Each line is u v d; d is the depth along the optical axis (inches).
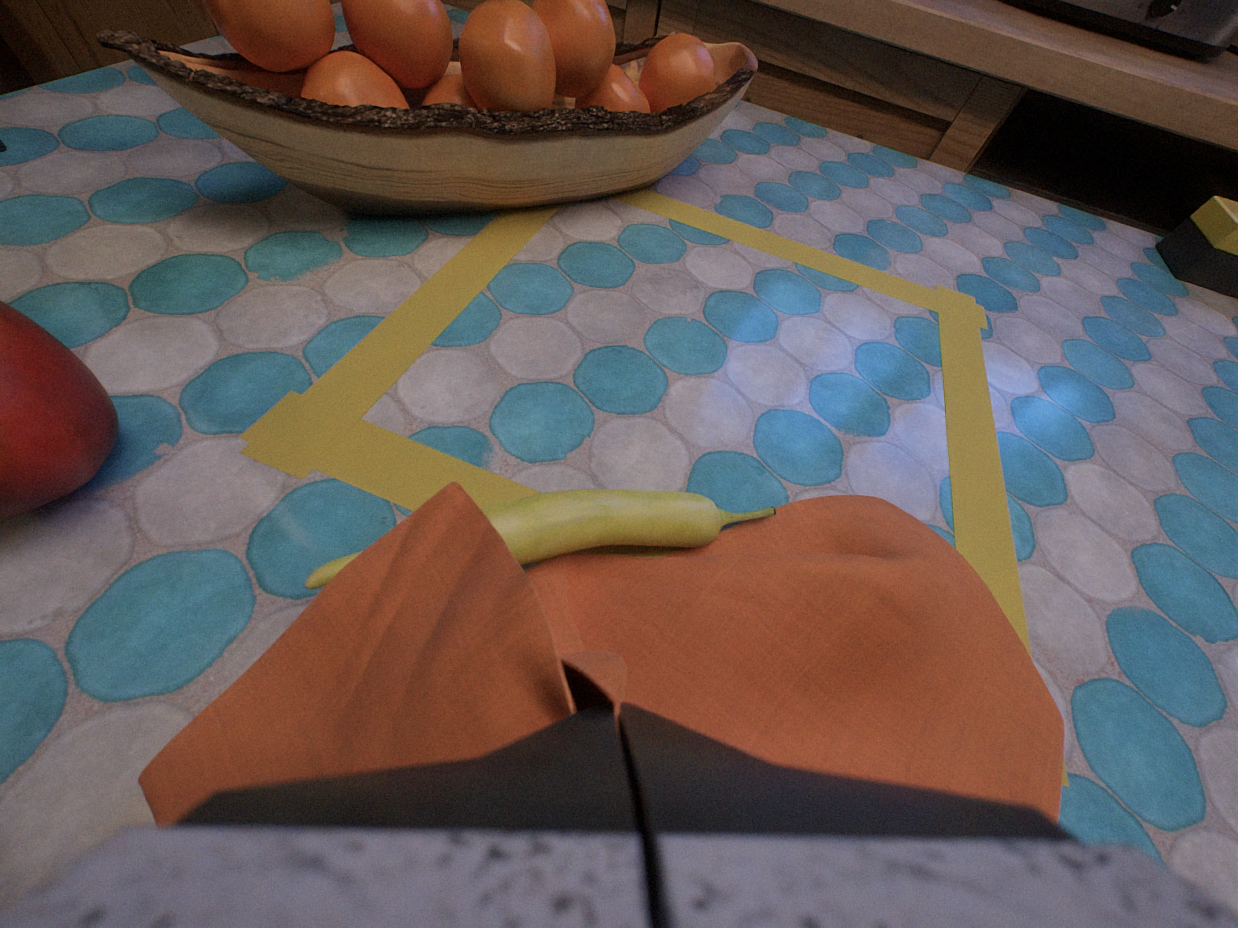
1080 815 7.03
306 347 9.72
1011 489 10.58
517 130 10.81
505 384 10.00
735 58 14.08
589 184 13.53
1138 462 11.79
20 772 5.52
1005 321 14.56
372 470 8.39
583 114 11.34
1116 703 8.12
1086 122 34.79
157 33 34.36
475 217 13.26
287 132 9.50
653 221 14.64
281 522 7.63
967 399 12.11
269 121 9.24
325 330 10.06
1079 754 7.53
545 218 13.76
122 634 6.43
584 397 10.14
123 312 9.49
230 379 9.00
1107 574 9.66
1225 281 17.83
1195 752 7.85
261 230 11.54
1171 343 15.40
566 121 11.17
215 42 16.83
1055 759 7.36
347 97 10.12
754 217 15.79
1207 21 21.51
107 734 5.83
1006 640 7.95
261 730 5.28
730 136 19.30
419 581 5.48
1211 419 13.33
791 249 14.97
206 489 7.74
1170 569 9.99
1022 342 14.05
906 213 17.80
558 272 12.45
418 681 4.49
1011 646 7.95
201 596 6.85
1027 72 19.99
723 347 11.78
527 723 3.75
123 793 5.55
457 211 12.93
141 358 8.95
